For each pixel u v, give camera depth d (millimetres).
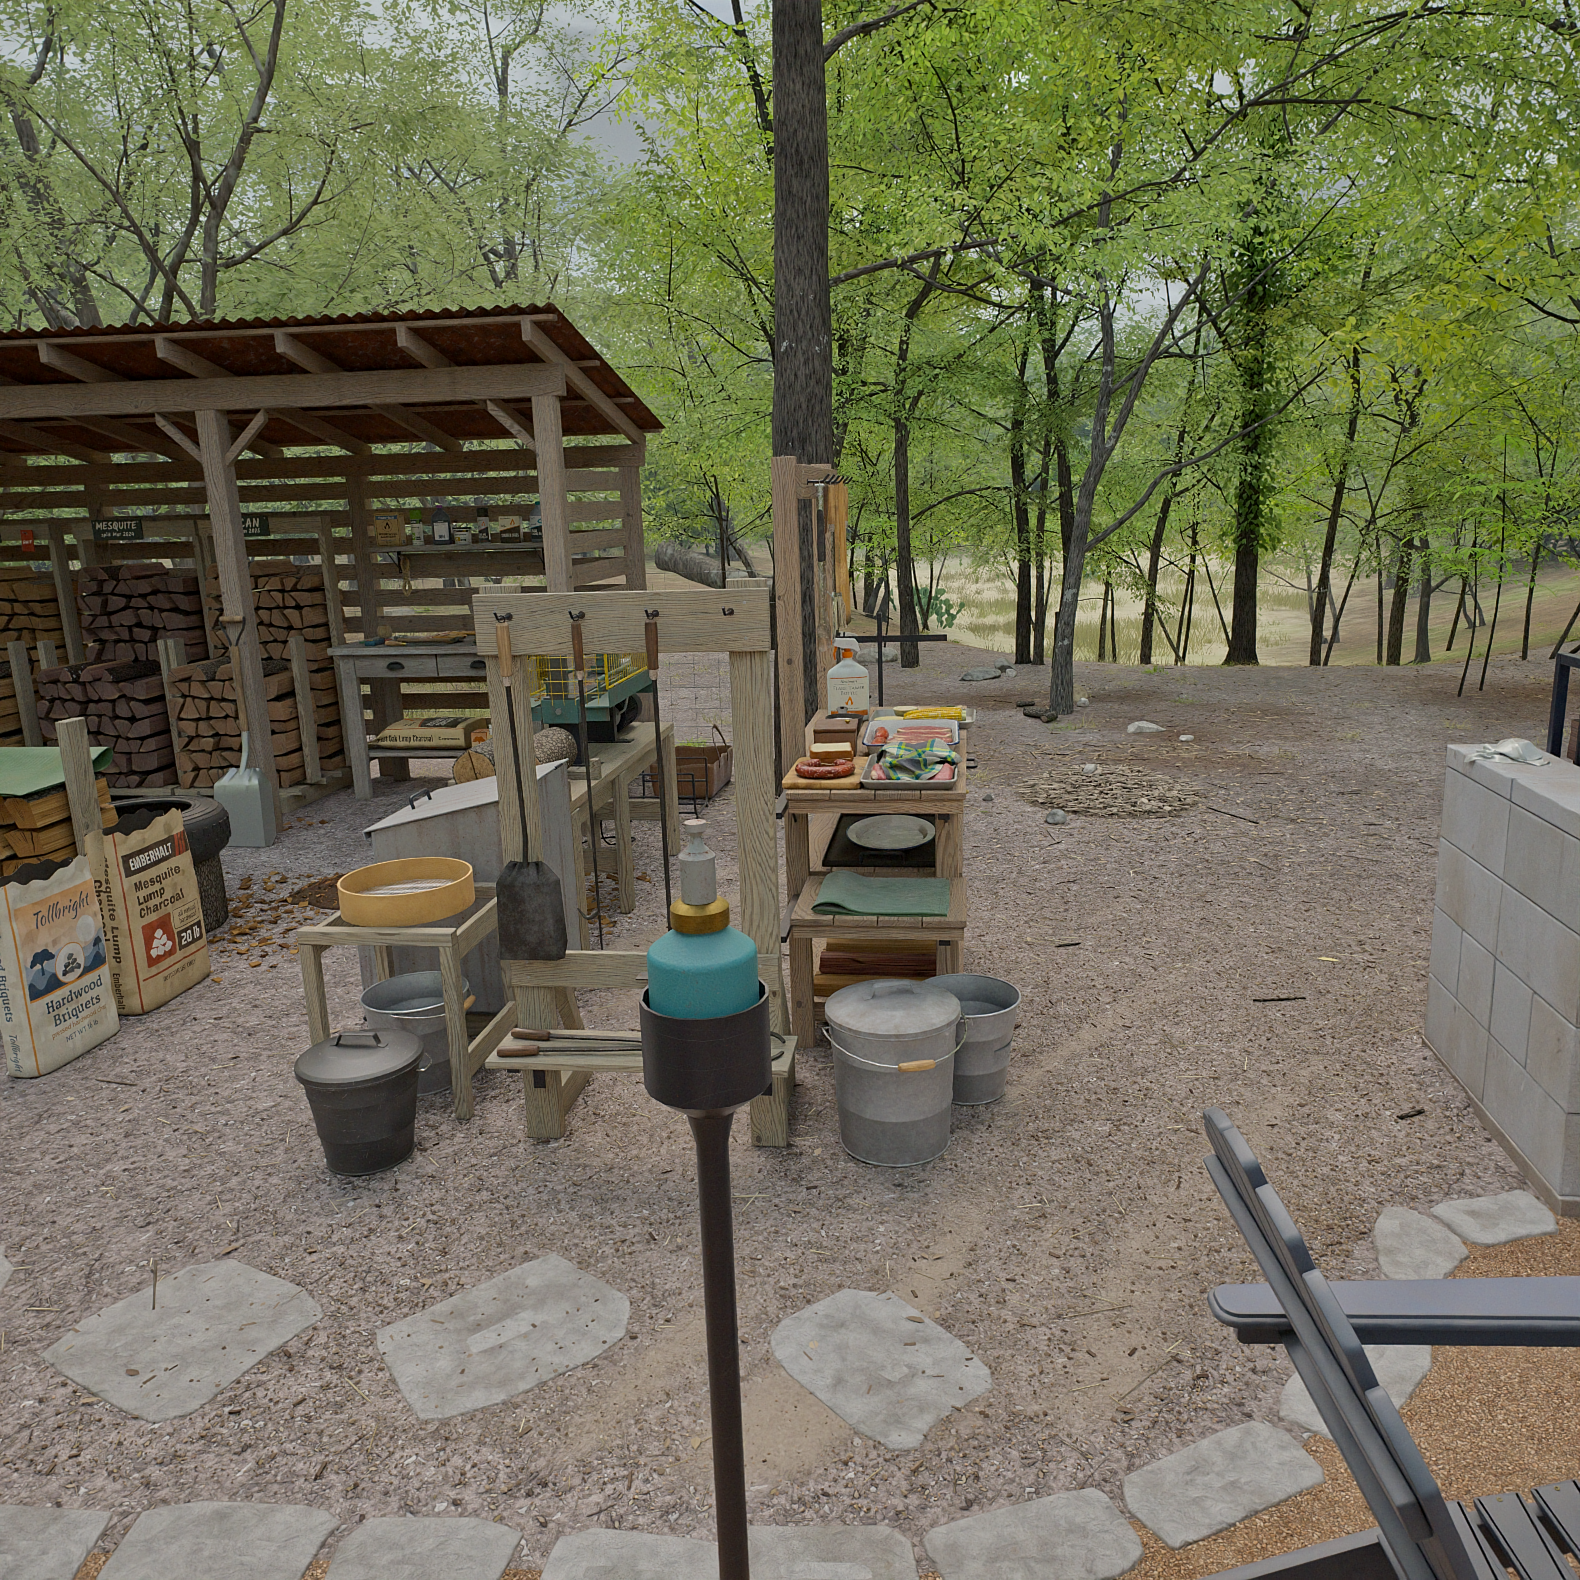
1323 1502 1952
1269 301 11014
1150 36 6764
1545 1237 2602
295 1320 2464
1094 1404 2167
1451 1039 3243
